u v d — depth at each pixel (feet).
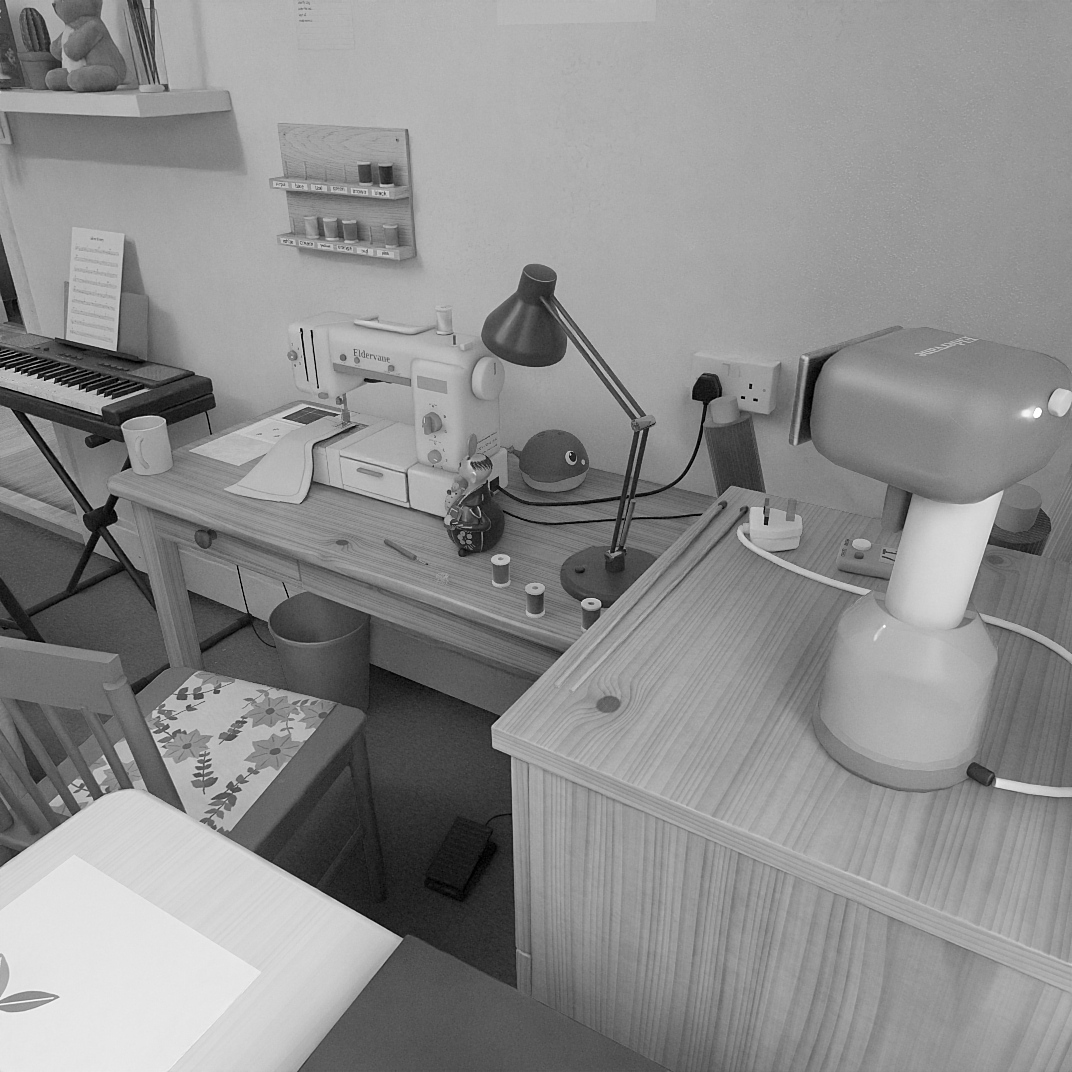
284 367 7.247
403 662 7.878
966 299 4.455
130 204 7.433
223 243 7.043
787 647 2.348
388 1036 1.847
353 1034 1.851
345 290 6.574
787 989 1.941
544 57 5.087
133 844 2.470
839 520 2.969
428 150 5.730
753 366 5.038
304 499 5.528
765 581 2.637
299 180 6.175
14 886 2.349
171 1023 2.011
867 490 5.113
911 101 4.240
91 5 6.212
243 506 5.471
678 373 5.439
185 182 6.993
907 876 1.701
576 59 4.996
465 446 5.091
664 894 2.026
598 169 5.186
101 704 3.435
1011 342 4.427
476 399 5.070
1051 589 2.584
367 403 6.920
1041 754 1.988
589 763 1.976
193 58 6.446
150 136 6.992
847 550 2.700
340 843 6.303
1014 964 1.595
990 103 4.082
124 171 7.309
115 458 9.101
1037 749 2.002
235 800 4.615
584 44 4.940
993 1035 1.699
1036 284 4.273
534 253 5.627
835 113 4.429
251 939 2.203
